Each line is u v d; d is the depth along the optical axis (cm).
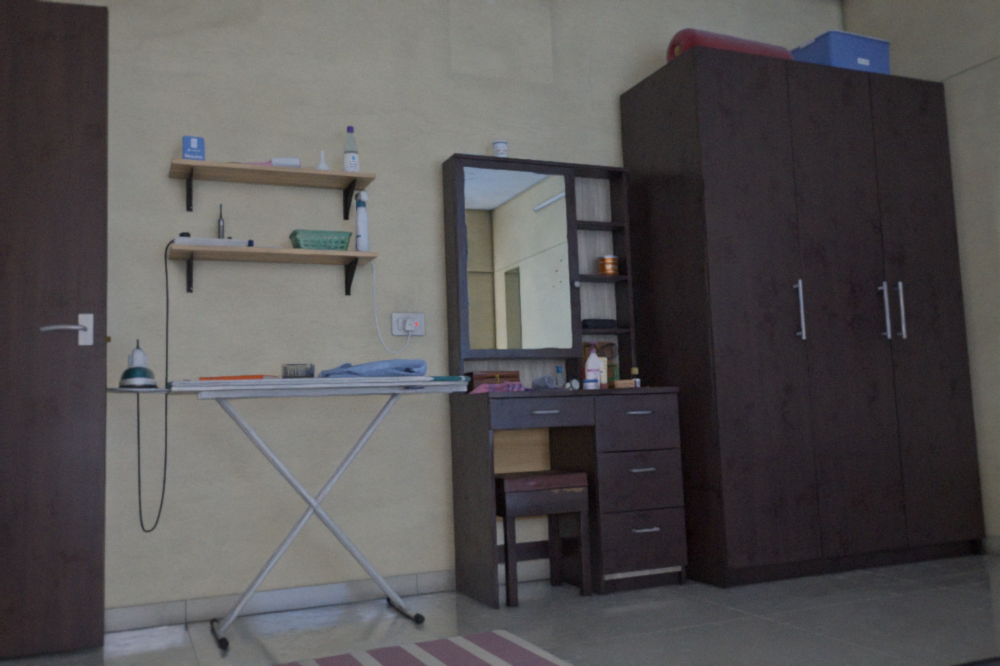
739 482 334.6
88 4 318.6
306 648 266.9
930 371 379.4
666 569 338.7
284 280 335.2
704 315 342.3
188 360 318.6
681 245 356.7
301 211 340.7
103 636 277.4
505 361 364.3
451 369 352.4
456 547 346.0
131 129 319.6
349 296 344.4
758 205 352.7
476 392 339.8
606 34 405.0
